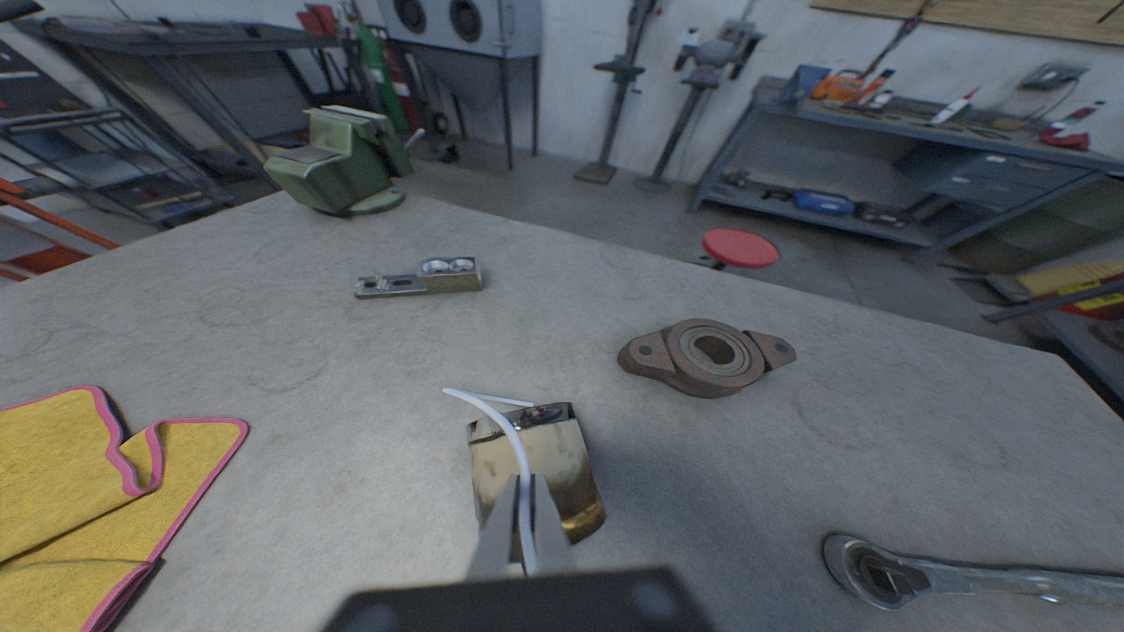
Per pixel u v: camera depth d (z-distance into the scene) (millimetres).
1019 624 181
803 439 251
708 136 2248
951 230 2069
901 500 225
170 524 174
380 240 386
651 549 189
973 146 1387
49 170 339
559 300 341
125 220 1530
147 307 279
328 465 204
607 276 380
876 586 174
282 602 158
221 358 251
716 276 404
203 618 152
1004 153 1385
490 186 2215
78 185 354
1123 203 1546
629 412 253
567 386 265
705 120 2160
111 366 237
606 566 181
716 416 258
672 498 211
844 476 233
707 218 2197
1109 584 188
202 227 369
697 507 208
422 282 302
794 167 2252
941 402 293
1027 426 283
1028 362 345
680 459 230
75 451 190
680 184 2608
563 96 2321
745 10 1618
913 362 327
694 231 2040
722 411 262
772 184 2368
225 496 187
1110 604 181
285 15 1901
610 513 201
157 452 195
